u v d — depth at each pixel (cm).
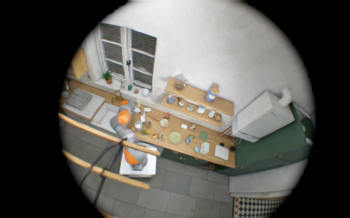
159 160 246.3
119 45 136.7
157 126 188.0
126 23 96.3
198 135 204.1
